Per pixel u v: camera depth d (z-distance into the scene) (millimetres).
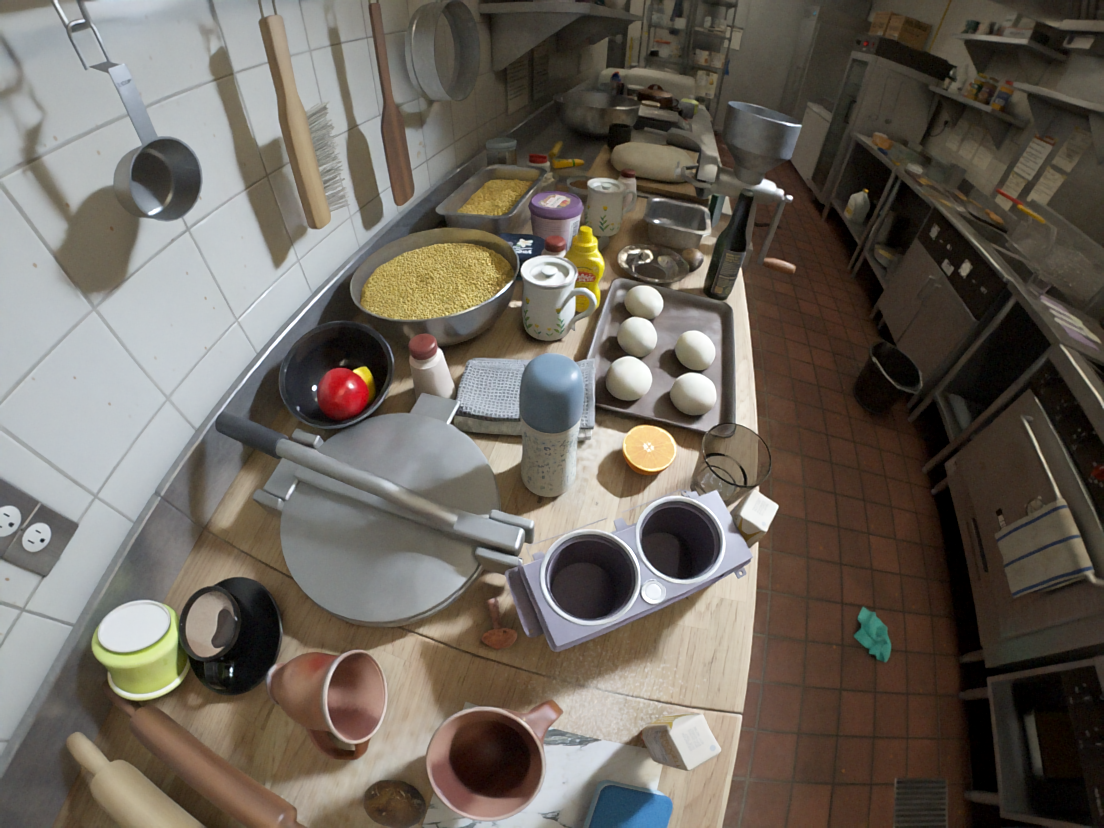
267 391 566
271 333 571
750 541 406
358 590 403
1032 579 756
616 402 619
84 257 261
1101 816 389
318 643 404
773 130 613
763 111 694
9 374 215
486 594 451
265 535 479
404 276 680
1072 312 977
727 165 3894
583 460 561
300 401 548
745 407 620
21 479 236
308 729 325
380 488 410
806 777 894
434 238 744
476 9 773
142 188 272
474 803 246
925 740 891
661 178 1105
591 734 359
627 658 408
